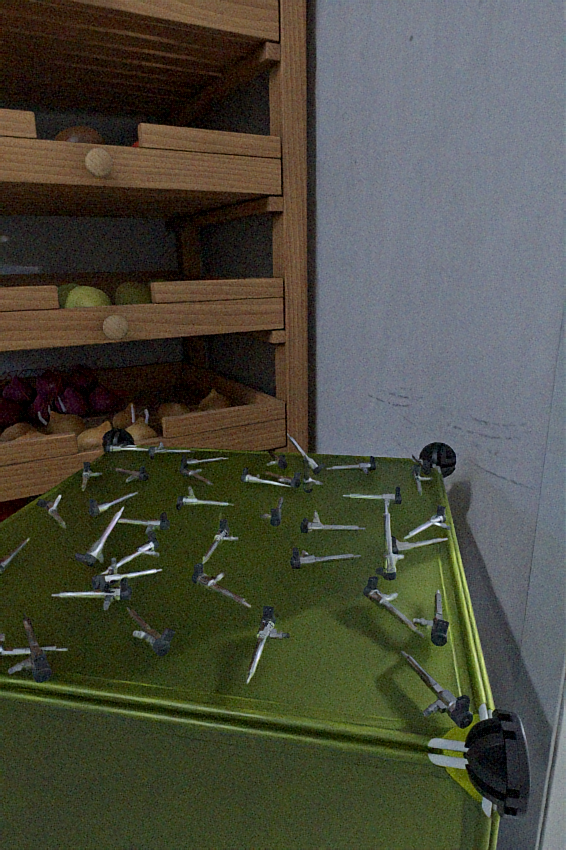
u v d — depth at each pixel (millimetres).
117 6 625
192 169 709
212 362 1302
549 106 485
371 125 691
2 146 604
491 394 590
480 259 576
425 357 670
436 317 643
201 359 1262
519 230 530
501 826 667
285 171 771
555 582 547
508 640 621
